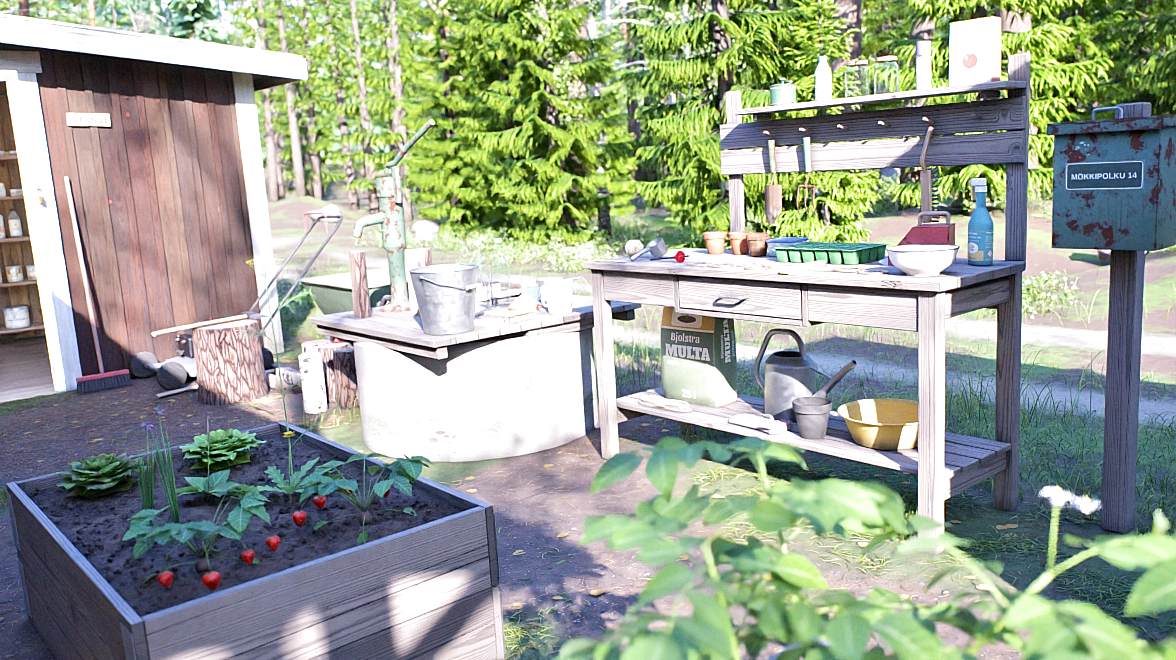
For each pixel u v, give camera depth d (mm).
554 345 4081
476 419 3974
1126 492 2855
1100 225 2644
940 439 2761
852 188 9992
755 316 3202
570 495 3511
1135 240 2582
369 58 28316
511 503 3460
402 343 3921
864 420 3280
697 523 3162
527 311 4058
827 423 3237
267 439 3110
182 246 6324
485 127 16520
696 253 3861
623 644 2398
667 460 1157
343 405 5048
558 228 14135
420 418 4006
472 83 16987
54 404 5585
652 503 1243
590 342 4351
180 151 6272
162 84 6150
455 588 2229
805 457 3785
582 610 2605
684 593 832
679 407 3681
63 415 5274
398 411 4049
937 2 10882
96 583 1954
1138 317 2784
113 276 6065
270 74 6280
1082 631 781
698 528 3126
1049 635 785
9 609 2816
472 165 17975
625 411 3939
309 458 2870
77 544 2278
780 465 3689
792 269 3042
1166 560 805
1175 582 791
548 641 2436
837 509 911
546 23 13610
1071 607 822
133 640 1766
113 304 6092
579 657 910
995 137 2981
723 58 10031
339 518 2327
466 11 17043
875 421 3287
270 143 30468
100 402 5555
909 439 3039
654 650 768
